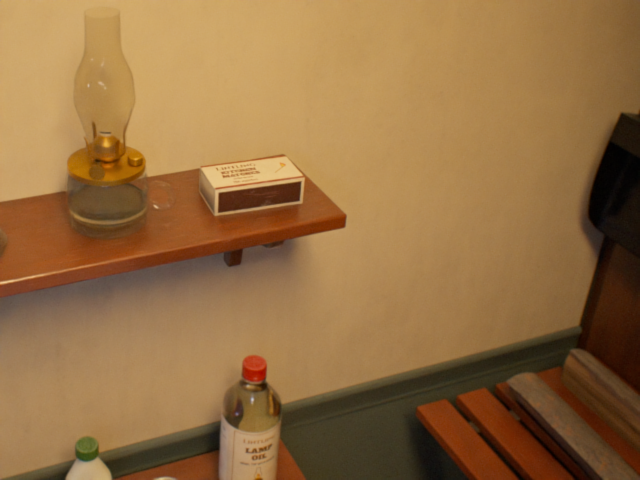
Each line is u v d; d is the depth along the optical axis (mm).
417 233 1445
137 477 1408
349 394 1552
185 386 1417
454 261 1508
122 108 1151
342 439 1613
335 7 1196
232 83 1193
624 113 1427
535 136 1442
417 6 1242
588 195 1553
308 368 1499
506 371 1696
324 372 1518
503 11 1301
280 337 1442
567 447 1432
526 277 1594
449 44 1293
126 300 1296
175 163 1219
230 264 1301
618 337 1624
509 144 1429
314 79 1237
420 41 1272
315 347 1482
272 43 1186
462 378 1651
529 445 1476
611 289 1622
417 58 1284
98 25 1088
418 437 1691
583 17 1362
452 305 1557
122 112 1154
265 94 1219
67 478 1272
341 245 1397
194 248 1062
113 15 1089
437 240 1470
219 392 1450
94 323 1295
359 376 1555
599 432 1504
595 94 1447
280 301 1406
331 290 1434
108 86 1130
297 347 1467
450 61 1308
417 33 1264
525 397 1503
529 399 1497
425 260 1481
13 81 1081
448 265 1507
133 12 1096
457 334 1597
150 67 1139
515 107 1397
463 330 1598
